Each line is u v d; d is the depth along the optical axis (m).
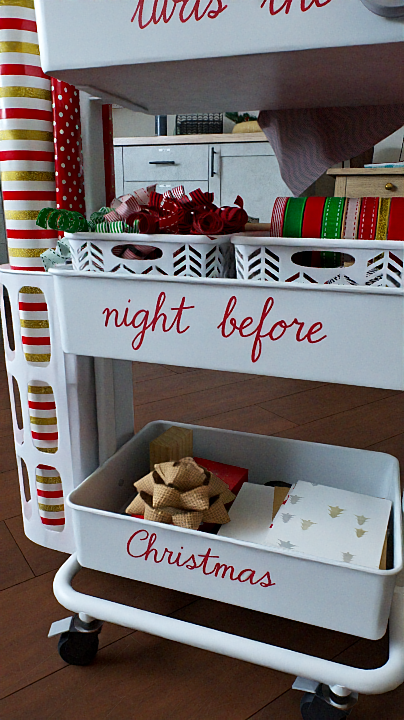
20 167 0.621
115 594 0.772
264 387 1.666
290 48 0.431
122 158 2.722
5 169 0.628
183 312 0.522
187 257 0.519
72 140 0.638
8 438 1.284
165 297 0.523
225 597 0.606
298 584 0.566
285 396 1.588
